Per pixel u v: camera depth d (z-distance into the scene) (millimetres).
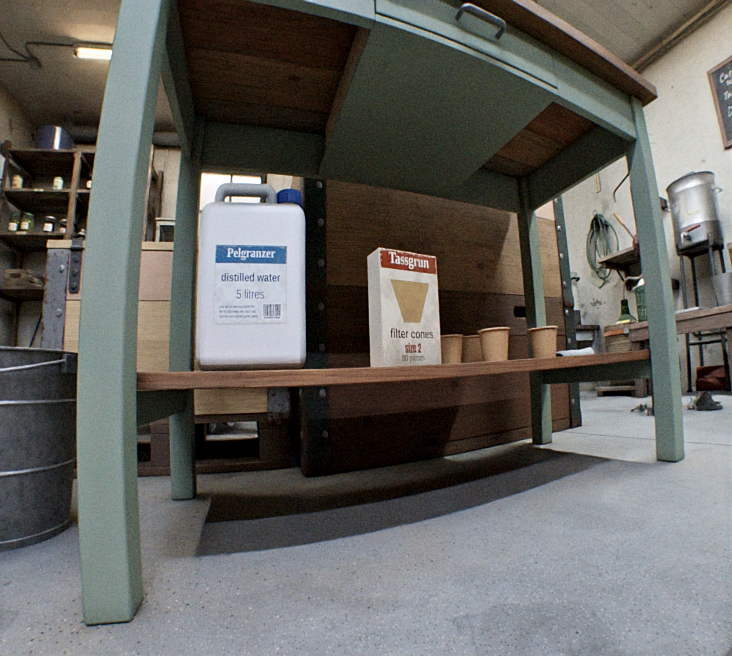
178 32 589
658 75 2491
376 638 324
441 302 1214
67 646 269
